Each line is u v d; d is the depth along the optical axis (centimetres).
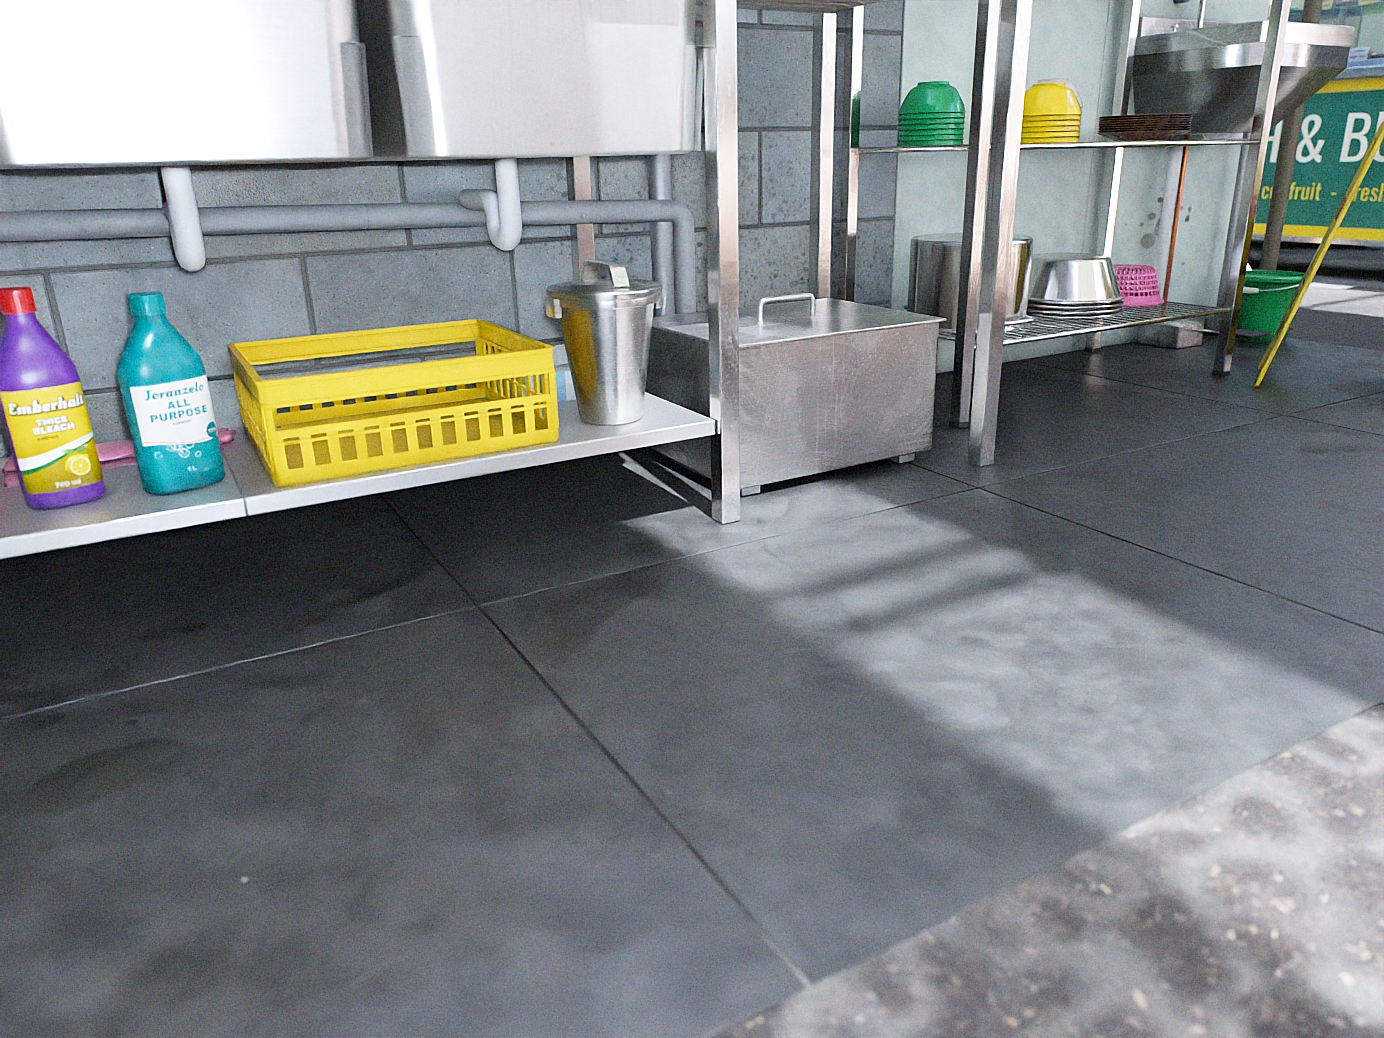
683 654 120.3
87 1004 71.8
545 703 110.2
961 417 214.3
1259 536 152.3
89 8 104.3
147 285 171.8
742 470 171.3
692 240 198.8
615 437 149.2
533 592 138.8
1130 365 273.3
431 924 78.6
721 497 160.8
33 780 98.4
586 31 130.7
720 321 150.9
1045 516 162.7
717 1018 69.5
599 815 91.2
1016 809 90.7
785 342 168.0
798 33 219.7
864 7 226.1
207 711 110.2
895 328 179.2
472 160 192.9
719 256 147.6
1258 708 106.0
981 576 140.4
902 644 121.5
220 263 176.6
